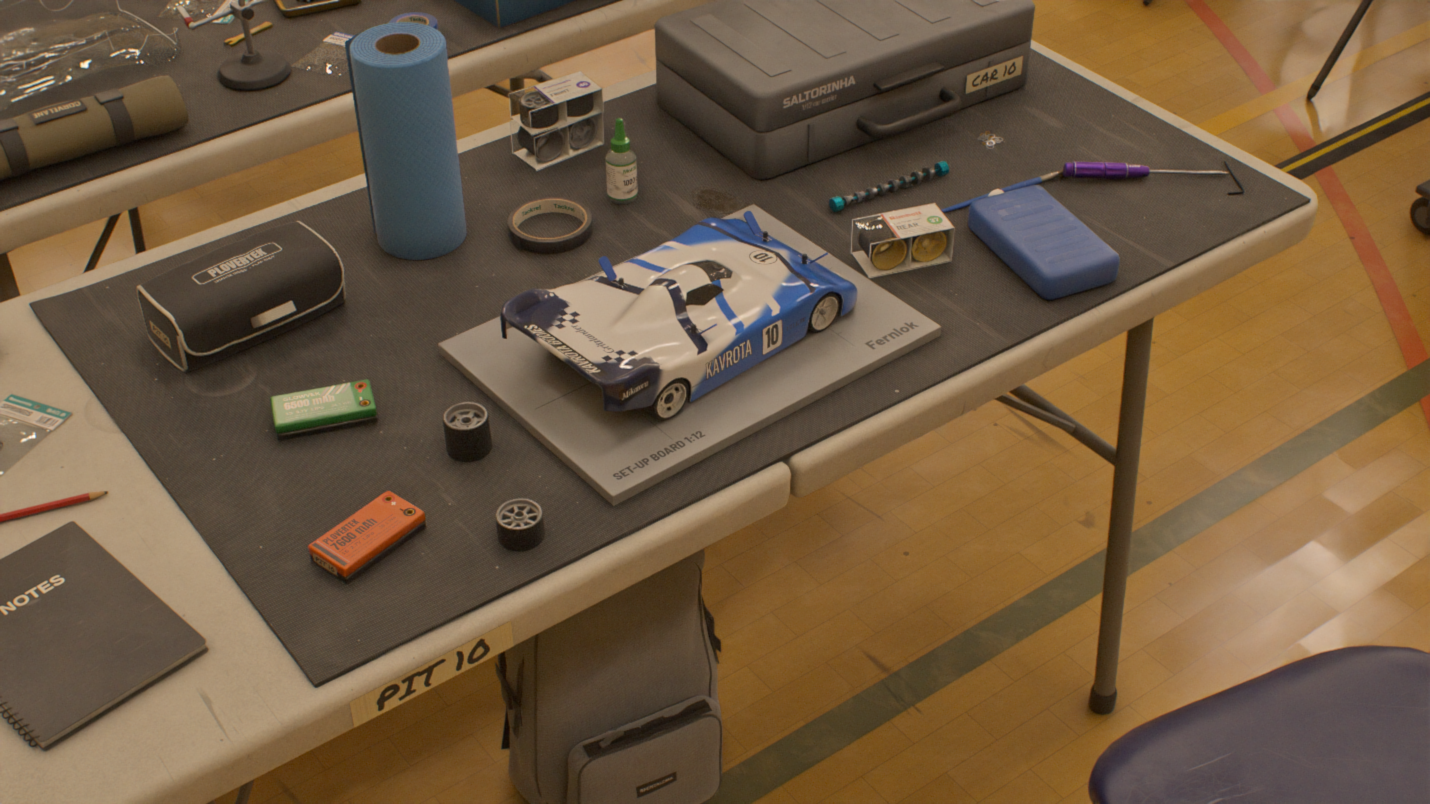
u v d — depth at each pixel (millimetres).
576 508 1599
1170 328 3056
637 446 1647
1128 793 1698
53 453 1670
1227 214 1963
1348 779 1727
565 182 2025
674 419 1677
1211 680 2434
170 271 1771
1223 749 1749
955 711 2395
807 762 2328
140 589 1513
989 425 2859
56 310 1838
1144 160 2052
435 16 2344
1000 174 2031
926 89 2088
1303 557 2619
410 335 1802
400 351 1782
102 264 3231
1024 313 1823
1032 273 1839
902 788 2295
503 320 1692
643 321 1700
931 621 2524
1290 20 3931
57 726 1396
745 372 1731
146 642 1465
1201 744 1753
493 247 1924
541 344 1655
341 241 1935
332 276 1803
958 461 2791
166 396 1729
